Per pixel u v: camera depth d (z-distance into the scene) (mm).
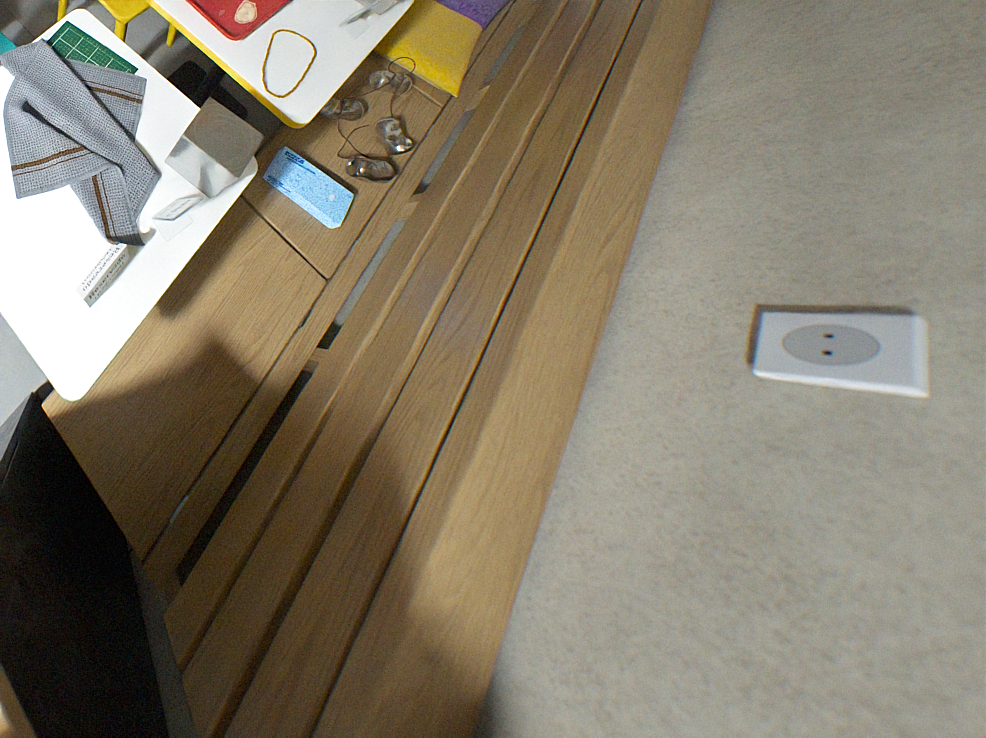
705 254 489
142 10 1374
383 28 954
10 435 814
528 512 418
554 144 732
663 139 628
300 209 1035
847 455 314
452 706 356
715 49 704
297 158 1053
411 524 439
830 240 411
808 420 340
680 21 746
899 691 242
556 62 940
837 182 440
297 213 1030
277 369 869
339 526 516
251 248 987
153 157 786
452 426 483
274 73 886
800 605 285
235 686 475
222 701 471
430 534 417
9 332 1283
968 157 378
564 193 612
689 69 694
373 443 585
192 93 1694
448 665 367
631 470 402
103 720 455
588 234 556
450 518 415
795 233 437
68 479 924
